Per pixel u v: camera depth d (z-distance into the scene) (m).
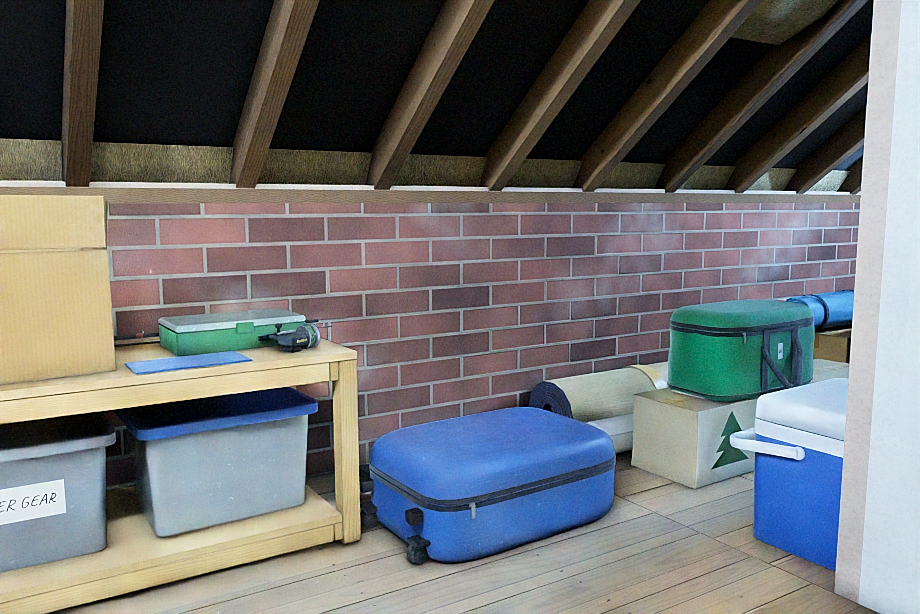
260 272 2.040
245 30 1.676
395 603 1.482
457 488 1.603
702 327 2.140
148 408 1.711
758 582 1.558
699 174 2.930
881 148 1.369
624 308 2.775
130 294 1.873
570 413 2.388
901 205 1.347
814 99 2.711
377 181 2.167
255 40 1.711
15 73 1.580
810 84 2.680
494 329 2.474
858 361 1.436
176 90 1.755
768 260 3.188
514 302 2.505
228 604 1.480
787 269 3.264
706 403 2.126
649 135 2.613
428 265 2.315
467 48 1.812
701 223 2.943
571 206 2.588
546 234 2.544
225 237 1.981
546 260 2.556
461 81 2.055
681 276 2.916
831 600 1.485
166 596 1.512
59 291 1.427
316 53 1.797
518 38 1.982
